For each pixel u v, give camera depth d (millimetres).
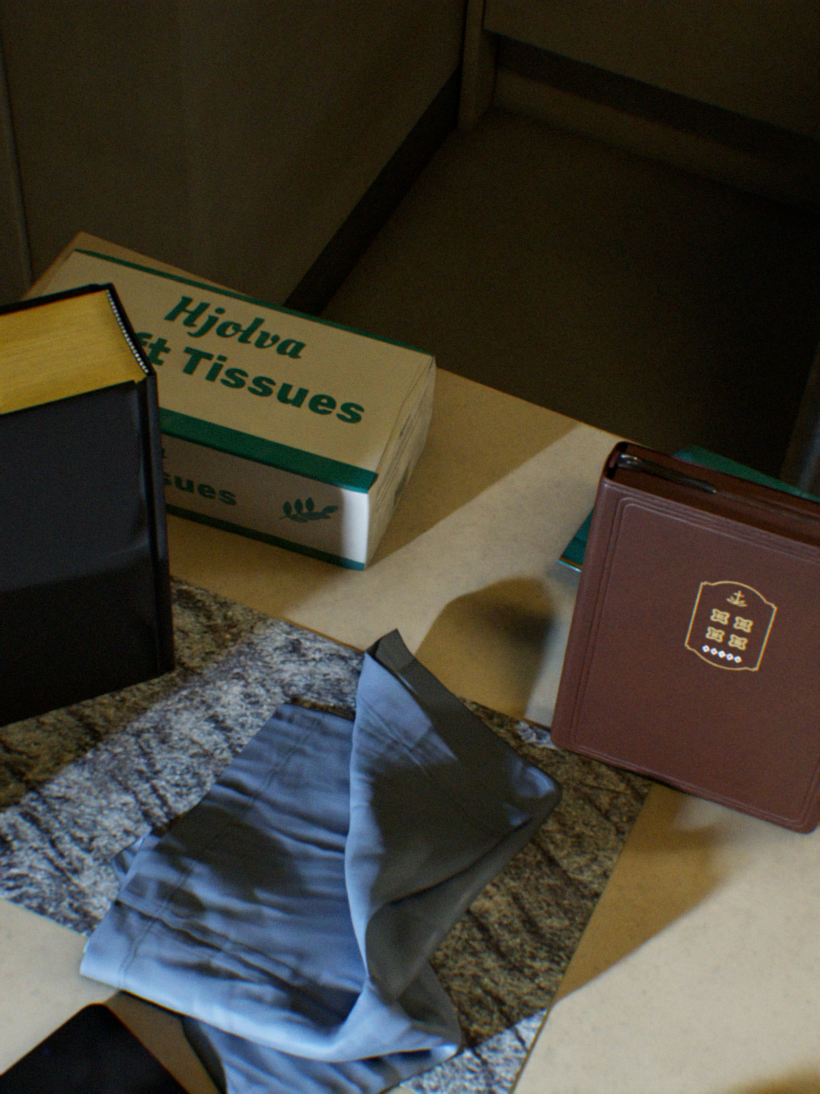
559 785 1088
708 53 2307
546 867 1066
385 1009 963
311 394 1170
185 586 1169
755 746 1048
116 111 1839
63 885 1046
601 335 2334
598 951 1038
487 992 1020
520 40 2408
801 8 2218
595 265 2405
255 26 1879
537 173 2501
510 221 2445
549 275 2391
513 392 2272
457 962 1030
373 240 2412
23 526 990
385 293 2359
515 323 2339
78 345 967
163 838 1052
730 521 947
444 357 2300
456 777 1087
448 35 2400
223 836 1062
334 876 1045
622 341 2329
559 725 1097
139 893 1032
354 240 2348
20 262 2032
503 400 1273
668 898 1059
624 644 1032
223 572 1178
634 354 2317
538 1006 1017
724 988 1029
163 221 1913
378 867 1026
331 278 2322
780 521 948
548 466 1240
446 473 1233
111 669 1104
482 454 1244
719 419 2261
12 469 958
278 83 1977
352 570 1183
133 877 1038
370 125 2262
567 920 1047
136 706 1116
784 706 1019
